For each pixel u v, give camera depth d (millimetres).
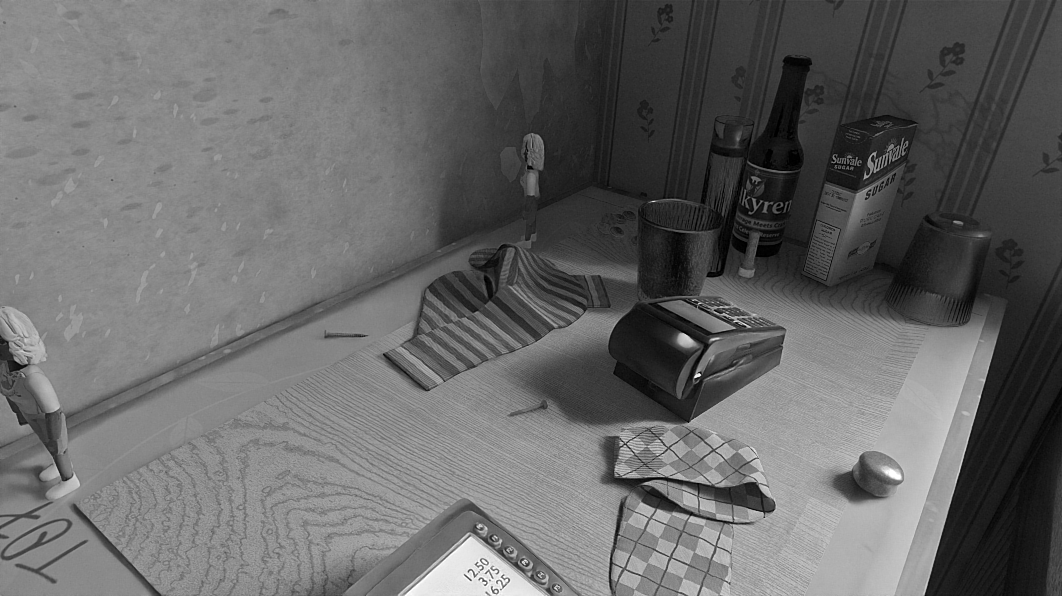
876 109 801
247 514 443
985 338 686
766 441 529
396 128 717
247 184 599
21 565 404
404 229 777
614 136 1028
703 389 538
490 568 362
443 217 825
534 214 800
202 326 609
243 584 398
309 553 419
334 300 693
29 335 405
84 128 481
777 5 824
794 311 711
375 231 742
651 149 999
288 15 577
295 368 588
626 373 585
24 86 445
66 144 476
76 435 503
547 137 947
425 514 450
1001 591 852
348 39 633
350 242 718
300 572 406
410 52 698
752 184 790
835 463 511
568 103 961
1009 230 765
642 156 1012
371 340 632
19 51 437
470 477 481
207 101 546
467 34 756
